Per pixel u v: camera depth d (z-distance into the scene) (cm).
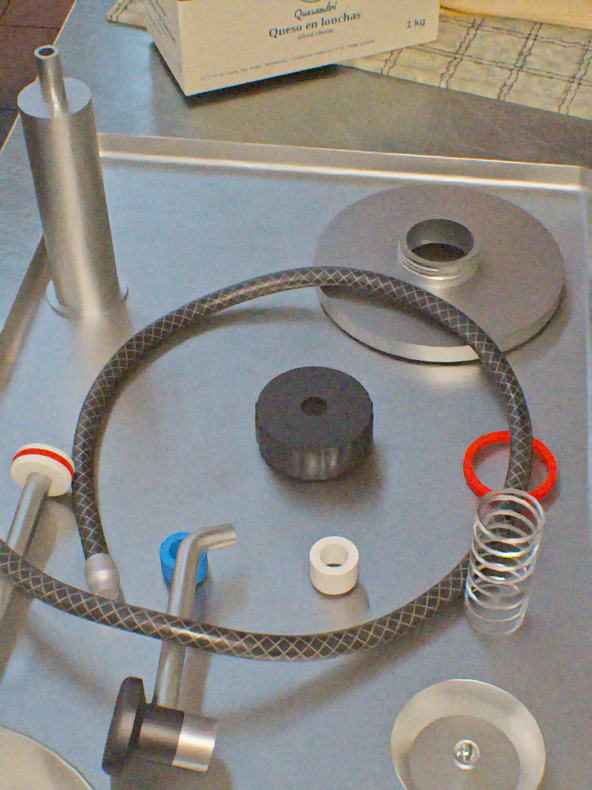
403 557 61.6
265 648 55.2
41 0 277.9
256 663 57.7
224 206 80.5
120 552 62.0
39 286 75.3
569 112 87.0
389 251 75.2
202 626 54.9
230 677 57.2
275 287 72.8
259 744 54.9
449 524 62.9
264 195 81.2
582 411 68.0
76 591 56.2
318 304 74.1
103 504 64.1
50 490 63.7
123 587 60.6
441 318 70.1
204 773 54.0
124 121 87.4
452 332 70.4
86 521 61.7
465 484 64.7
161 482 65.0
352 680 57.0
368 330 70.7
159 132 86.4
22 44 265.7
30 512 61.3
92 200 68.7
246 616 59.4
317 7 87.3
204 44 86.0
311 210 80.1
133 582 60.8
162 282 75.6
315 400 65.7
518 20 94.8
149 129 86.7
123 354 69.8
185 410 68.5
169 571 59.8
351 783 53.6
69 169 66.6
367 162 81.8
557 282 73.1
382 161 81.5
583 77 89.5
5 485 65.0
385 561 61.4
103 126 87.0
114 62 92.5
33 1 277.7
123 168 83.4
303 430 64.0
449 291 72.7
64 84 66.3
